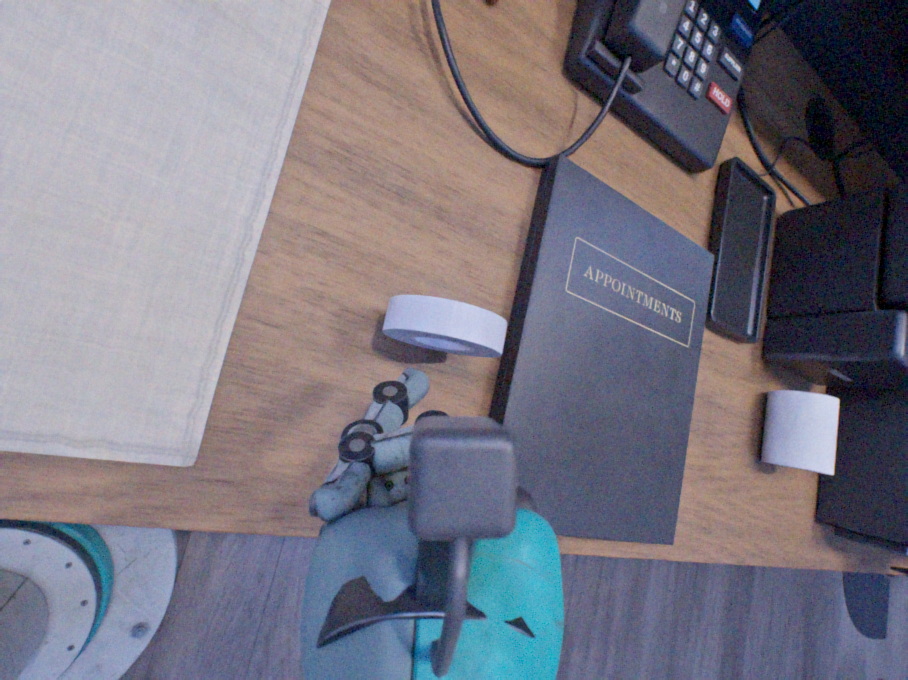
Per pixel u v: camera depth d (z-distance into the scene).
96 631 0.754
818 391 0.585
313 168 0.262
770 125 0.538
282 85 0.253
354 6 0.277
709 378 0.460
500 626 0.107
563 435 0.329
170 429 0.222
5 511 0.192
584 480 0.339
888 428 0.532
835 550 0.598
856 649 2.393
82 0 0.209
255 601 0.921
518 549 0.121
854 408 0.564
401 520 0.125
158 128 0.223
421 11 0.301
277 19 0.253
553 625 0.120
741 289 0.481
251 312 0.243
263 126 0.247
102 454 0.208
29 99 0.198
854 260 0.455
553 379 0.326
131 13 0.218
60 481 0.201
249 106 0.244
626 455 0.364
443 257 0.304
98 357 0.208
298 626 0.962
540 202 0.339
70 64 0.206
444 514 0.069
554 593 0.124
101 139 0.211
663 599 1.586
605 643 1.433
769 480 0.516
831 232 0.480
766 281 0.491
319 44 0.265
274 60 0.251
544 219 0.327
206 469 0.230
